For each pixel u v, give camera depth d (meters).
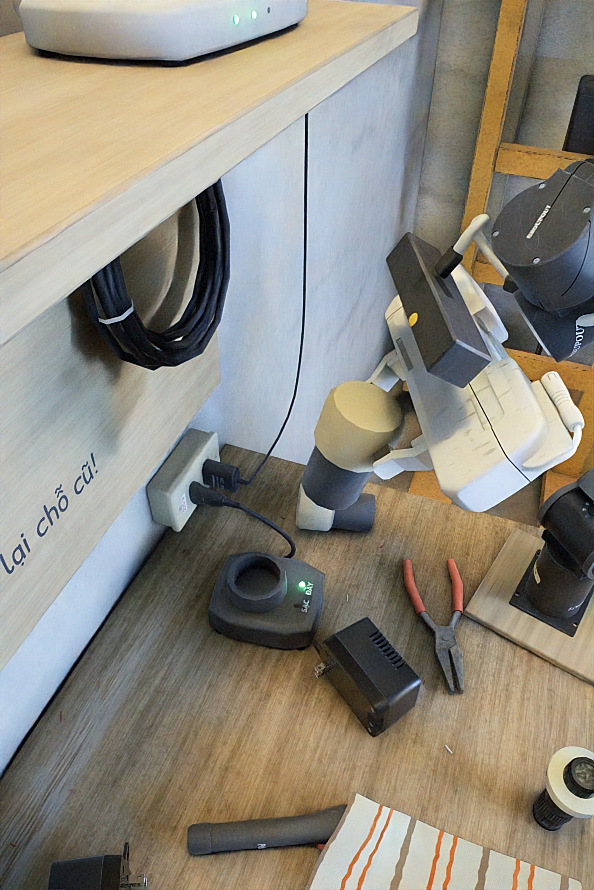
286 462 0.898
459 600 0.718
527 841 0.543
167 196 0.209
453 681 0.657
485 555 0.780
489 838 0.545
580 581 0.647
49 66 0.308
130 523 0.716
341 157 1.133
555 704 0.638
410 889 0.514
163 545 0.786
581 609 0.706
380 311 1.895
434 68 1.763
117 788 0.573
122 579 0.731
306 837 0.527
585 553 0.608
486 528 0.812
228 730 0.616
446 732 0.617
